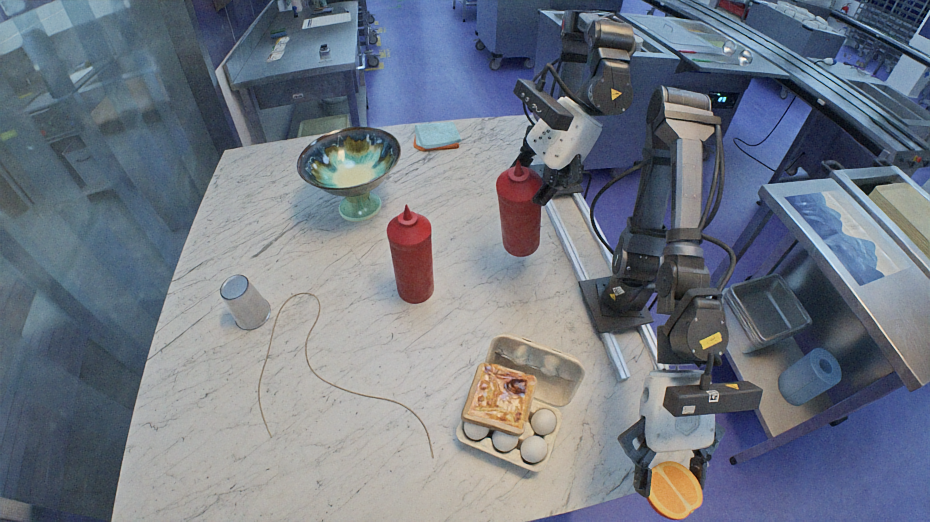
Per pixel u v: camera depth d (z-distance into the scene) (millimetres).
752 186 2415
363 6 3253
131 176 1828
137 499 521
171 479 552
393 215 980
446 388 681
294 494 553
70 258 2110
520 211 657
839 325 1127
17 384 1339
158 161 1801
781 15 3145
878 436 1188
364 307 801
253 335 757
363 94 2852
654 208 611
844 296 771
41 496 1025
